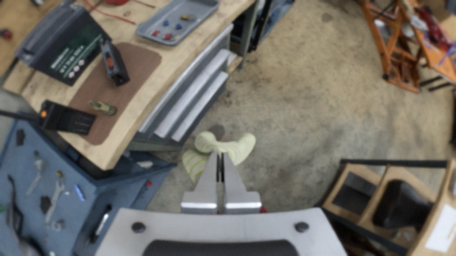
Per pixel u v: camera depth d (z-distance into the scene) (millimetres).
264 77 1304
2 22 173
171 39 373
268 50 1348
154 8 396
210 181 104
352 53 1383
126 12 392
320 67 1337
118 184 444
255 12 682
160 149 781
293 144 1224
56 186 347
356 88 1317
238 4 402
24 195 328
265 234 61
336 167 1201
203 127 1231
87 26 278
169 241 50
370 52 1401
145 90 353
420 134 1267
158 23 382
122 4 394
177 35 368
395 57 1416
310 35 1397
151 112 398
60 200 341
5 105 325
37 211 328
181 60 366
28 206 328
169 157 1192
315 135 1238
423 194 682
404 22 1394
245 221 68
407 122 1283
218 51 601
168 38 366
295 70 1323
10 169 344
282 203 1152
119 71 299
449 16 851
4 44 214
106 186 380
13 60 284
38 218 324
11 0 155
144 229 60
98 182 364
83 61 337
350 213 1025
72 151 693
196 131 1225
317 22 1435
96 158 326
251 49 1198
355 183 1058
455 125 1311
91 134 330
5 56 236
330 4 1510
